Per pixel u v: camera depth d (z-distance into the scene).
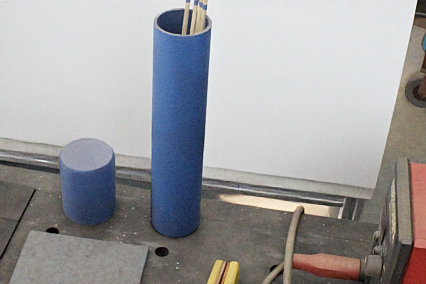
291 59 1.153
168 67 0.851
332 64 1.147
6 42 1.207
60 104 1.265
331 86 1.170
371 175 1.259
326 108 1.195
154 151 0.937
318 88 1.176
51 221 1.013
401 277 0.776
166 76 0.859
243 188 1.339
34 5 1.159
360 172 1.259
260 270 0.965
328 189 1.297
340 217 1.345
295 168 1.273
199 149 0.933
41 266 0.938
